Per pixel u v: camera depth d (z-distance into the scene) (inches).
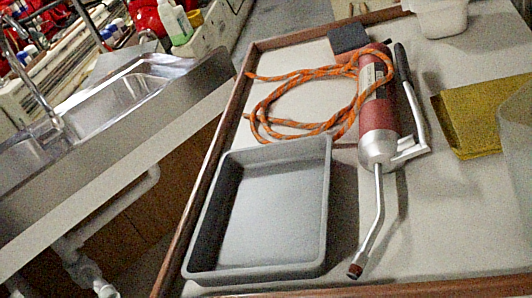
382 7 91.84
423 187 22.52
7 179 55.45
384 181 23.68
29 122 138.31
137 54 111.52
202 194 26.98
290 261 21.31
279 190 25.51
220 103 52.73
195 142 73.76
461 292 16.92
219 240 23.92
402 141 22.80
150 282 67.98
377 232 20.02
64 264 56.60
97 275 53.76
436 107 26.37
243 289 21.13
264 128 30.83
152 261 71.38
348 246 21.13
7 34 151.65
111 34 129.83
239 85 36.00
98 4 182.96
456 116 24.85
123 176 46.79
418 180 22.99
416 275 18.87
